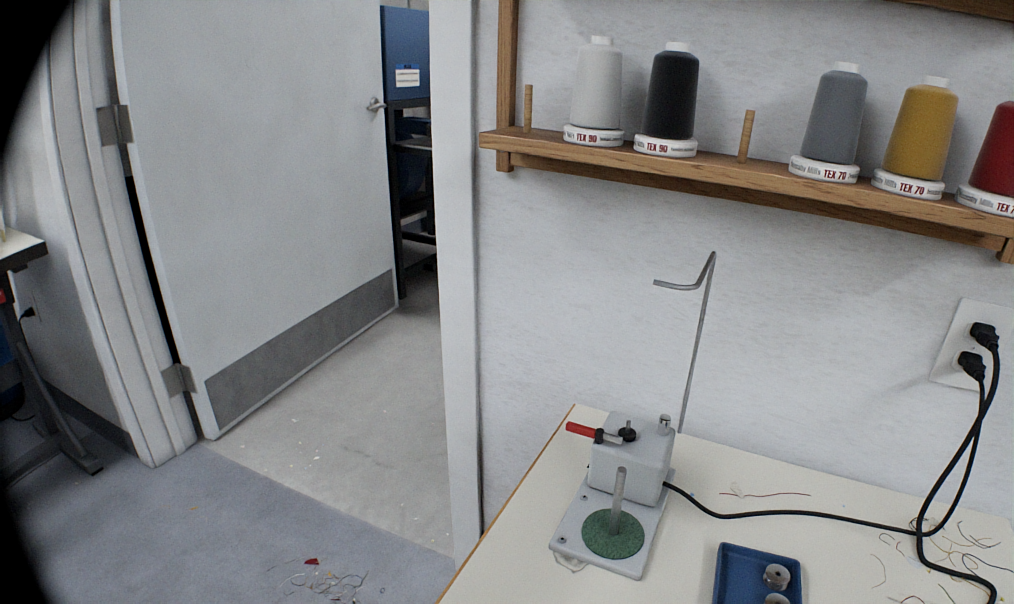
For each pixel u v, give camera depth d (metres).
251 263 1.707
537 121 0.679
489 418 0.924
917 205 0.487
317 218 1.977
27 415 1.635
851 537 0.588
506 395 0.889
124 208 1.294
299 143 1.807
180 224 1.416
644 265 0.710
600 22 0.605
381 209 2.363
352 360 2.206
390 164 2.442
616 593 0.506
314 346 2.096
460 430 0.942
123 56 1.133
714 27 0.567
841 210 0.586
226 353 1.668
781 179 0.521
